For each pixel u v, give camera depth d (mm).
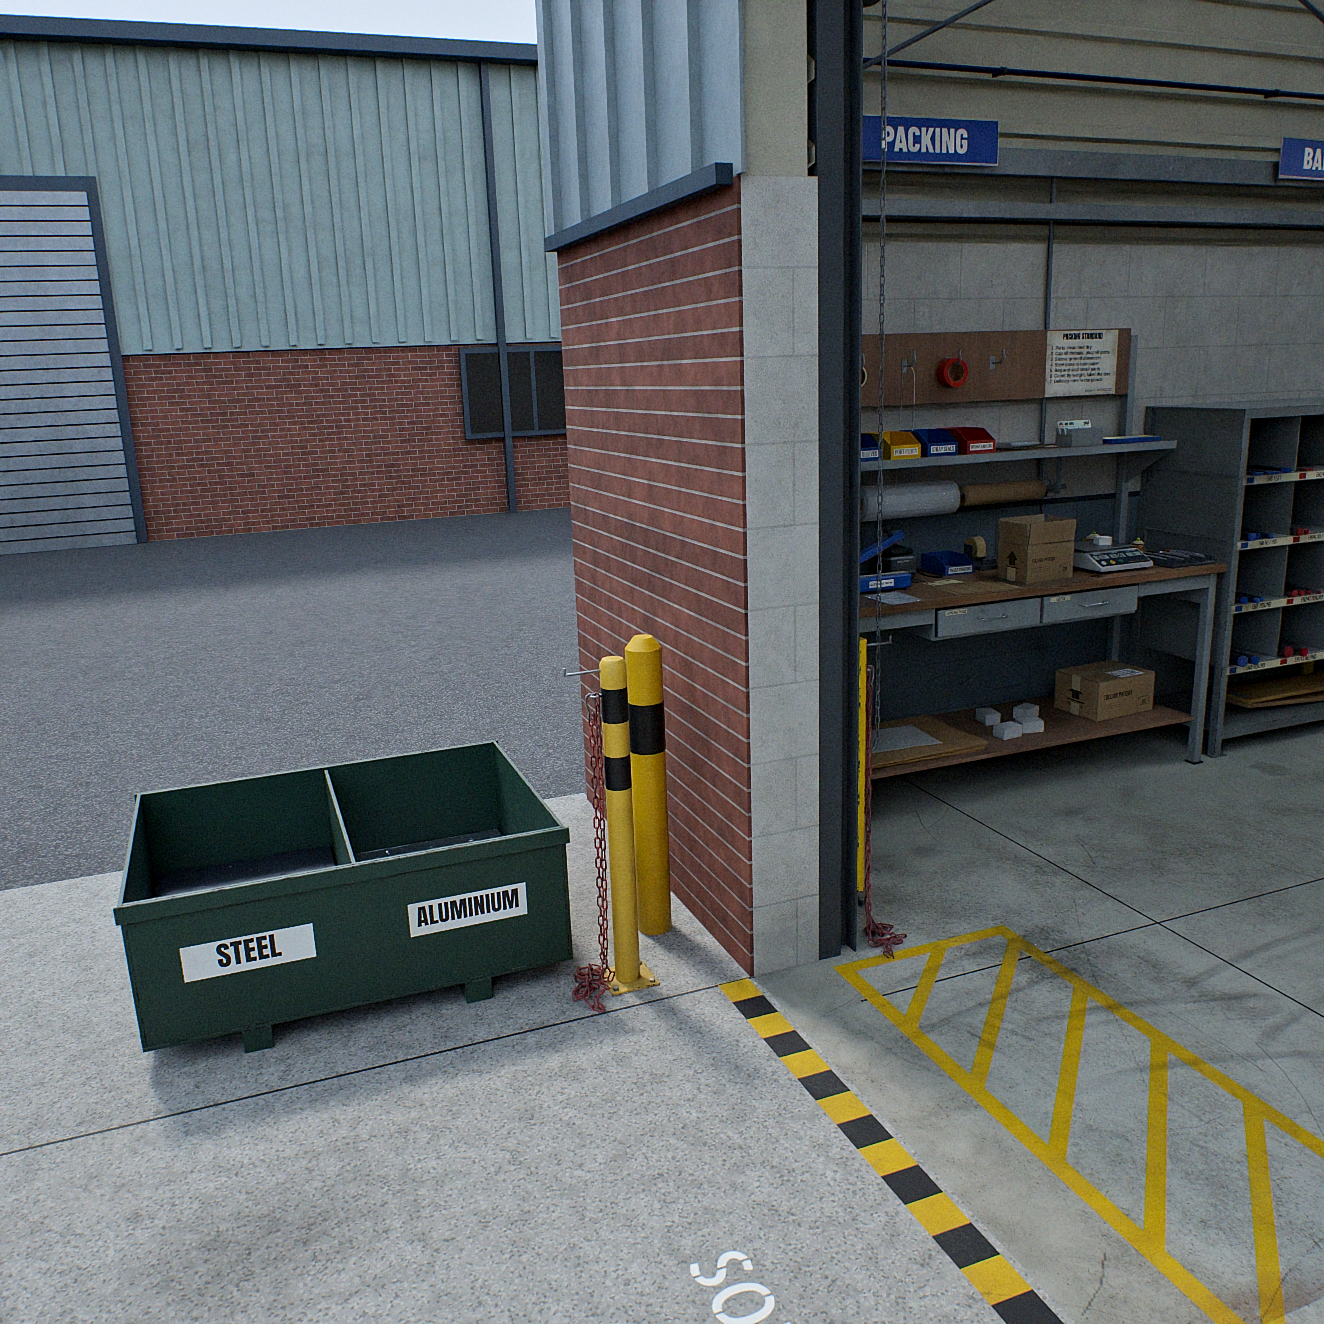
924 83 4482
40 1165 2660
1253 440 5046
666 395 3441
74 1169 2644
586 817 4656
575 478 4432
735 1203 2467
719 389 3077
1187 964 3358
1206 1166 2517
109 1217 2485
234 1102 2878
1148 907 3715
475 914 3243
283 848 3877
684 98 2977
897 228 4557
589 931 3704
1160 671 5580
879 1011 3182
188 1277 2309
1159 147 4949
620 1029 3143
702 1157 2617
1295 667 5924
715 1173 2563
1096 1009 3147
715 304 3034
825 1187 2505
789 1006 3225
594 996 3280
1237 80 5022
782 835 3313
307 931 3074
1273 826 4305
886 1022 3127
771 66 2796
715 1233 2383
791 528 3101
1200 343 5235
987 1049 2984
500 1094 2876
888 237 4573
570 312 4232
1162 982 3268
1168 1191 2446
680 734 3688
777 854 3321
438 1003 3307
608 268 3784
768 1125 2719
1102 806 4563
